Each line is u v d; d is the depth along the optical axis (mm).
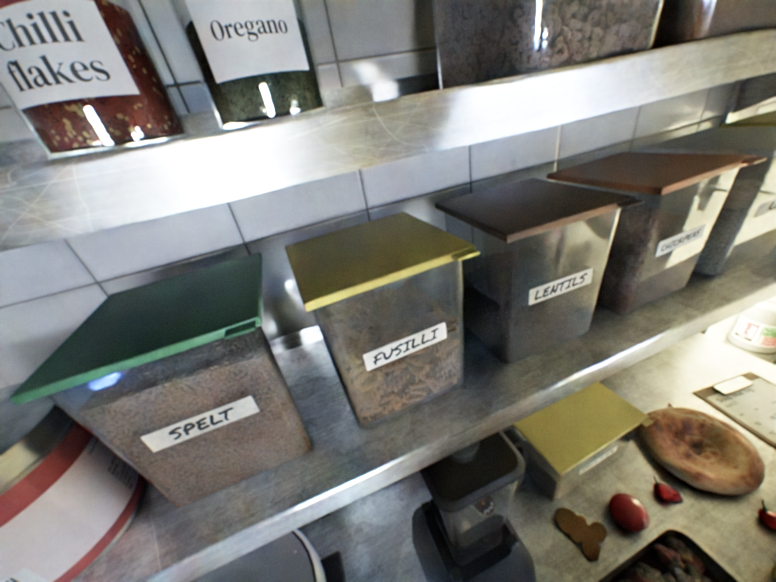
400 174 515
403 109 195
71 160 152
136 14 338
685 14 318
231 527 322
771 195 504
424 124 203
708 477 695
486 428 391
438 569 548
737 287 512
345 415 422
